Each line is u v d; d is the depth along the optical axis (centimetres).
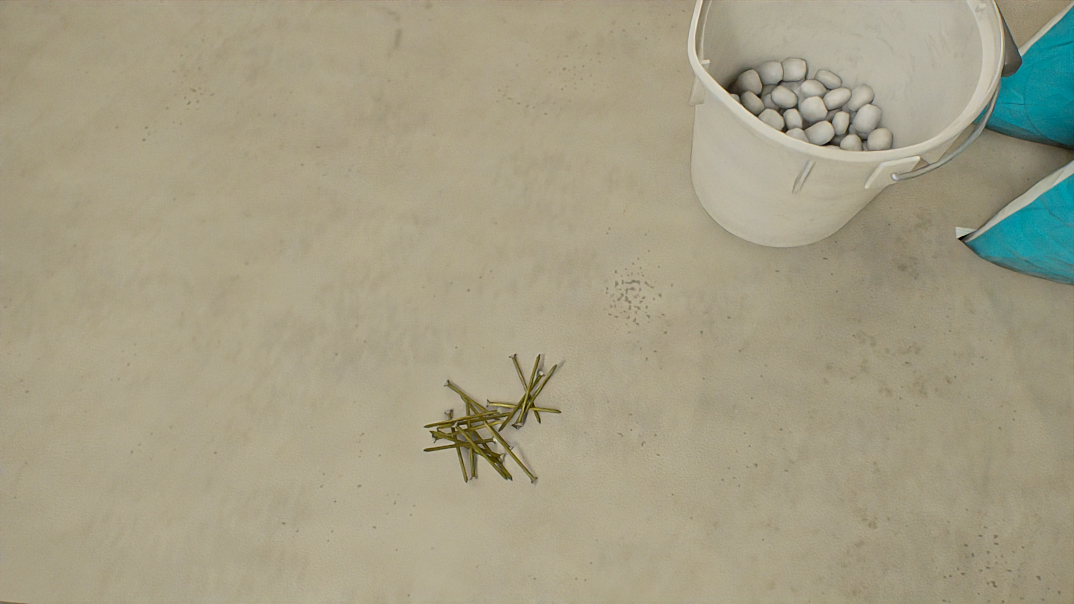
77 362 66.5
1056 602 59.1
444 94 75.0
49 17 78.6
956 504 61.5
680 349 66.1
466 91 75.0
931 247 68.8
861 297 67.4
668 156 72.3
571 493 62.2
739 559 60.4
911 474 62.3
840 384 64.8
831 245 69.0
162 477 63.2
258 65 76.4
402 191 71.5
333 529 61.6
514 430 63.9
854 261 68.5
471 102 74.6
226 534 61.6
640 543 60.9
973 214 69.8
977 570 59.9
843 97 66.2
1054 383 64.6
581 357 65.9
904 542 60.6
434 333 66.9
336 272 68.9
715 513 61.5
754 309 67.2
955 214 69.8
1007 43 54.9
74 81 76.0
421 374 65.7
